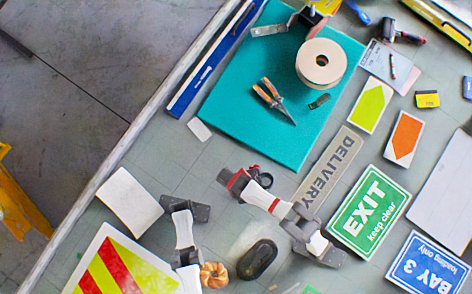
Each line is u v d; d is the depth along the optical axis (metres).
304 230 1.507
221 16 2.100
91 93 2.993
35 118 2.969
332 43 1.989
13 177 2.889
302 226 1.512
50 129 2.950
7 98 3.007
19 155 2.919
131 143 1.988
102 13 3.117
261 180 1.806
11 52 3.081
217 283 1.823
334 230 1.877
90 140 2.927
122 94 2.986
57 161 2.904
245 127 1.988
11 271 2.757
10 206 2.369
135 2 3.126
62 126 2.952
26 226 2.345
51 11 3.138
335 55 1.977
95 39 3.075
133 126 2.002
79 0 3.147
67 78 3.026
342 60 1.971
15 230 2.341
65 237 1.908
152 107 2.018
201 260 1.555
